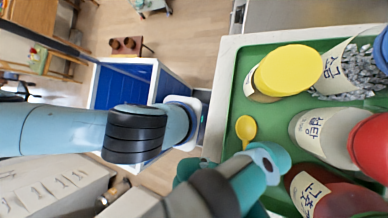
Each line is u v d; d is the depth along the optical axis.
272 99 0.131
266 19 0.194
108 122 0.190
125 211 0.908
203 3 1.115
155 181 1.202
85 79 1.776
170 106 0.309
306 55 0.083
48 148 0.150
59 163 1.333
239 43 0.171
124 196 1.039
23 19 1.128
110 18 1.631
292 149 0.139
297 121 0.125
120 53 1.157
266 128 0.150
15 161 1.221
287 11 0.183
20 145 0.134
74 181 1.115
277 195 0.142
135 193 1.090
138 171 0.438
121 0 1.564
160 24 1.296
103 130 0.192
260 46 0.145
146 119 0.192
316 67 0.080
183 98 0.441
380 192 0.101
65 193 0.976
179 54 1.183
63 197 0.941
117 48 1.147
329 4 0.165
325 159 0.104
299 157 0.137
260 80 0.094
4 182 0.969
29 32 0.366
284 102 0.145
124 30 1.512
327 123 0.104
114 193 1.142
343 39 0.117
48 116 0.149
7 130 0.128
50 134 0.148
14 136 0.131
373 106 0.115
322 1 0.168
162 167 1.180
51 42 0.413
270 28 0.191
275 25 0.188
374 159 0.062
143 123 0.189
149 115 0.208
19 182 1.000
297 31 0.147
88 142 0.178
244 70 0.164
